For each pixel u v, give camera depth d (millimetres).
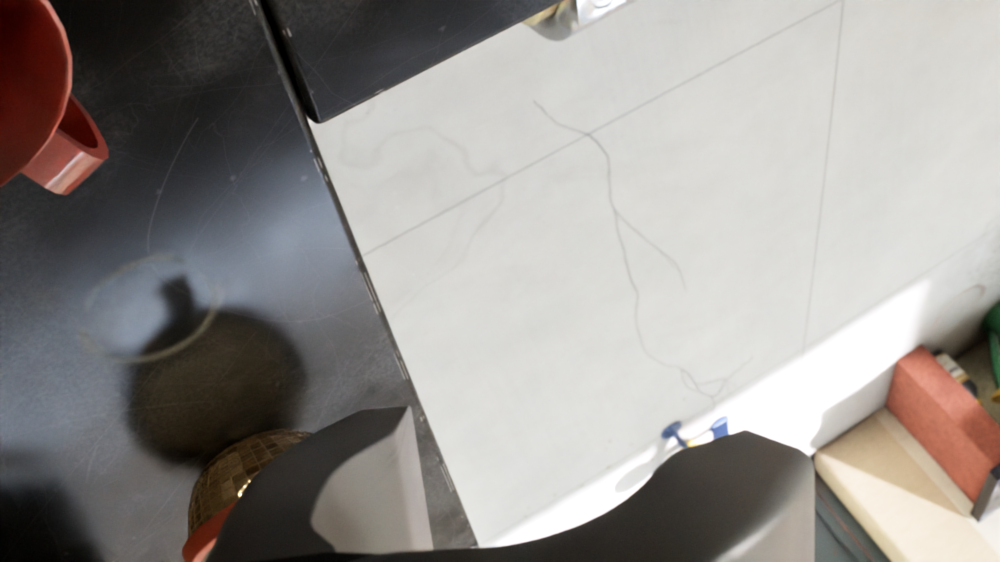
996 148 2697
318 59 380
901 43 2173
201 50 355
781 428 3201
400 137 1678
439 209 1831
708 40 1877
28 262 376
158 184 382
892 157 2462
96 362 424
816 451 3467
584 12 1072
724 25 1871
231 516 213
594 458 2726
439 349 2096
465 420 2311
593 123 1876
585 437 2627
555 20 1118
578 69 1769
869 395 3386
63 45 258
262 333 461
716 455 227
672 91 1922
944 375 3244
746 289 2531
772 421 3132
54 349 409
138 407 453
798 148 2243
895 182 2547
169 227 398
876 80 2218
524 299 2123
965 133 2562
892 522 3296
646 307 2365
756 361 2813
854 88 2198
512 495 2643
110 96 349
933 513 3290
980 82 2437
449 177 1791
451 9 394
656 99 1915
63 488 464
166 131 369
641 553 188
